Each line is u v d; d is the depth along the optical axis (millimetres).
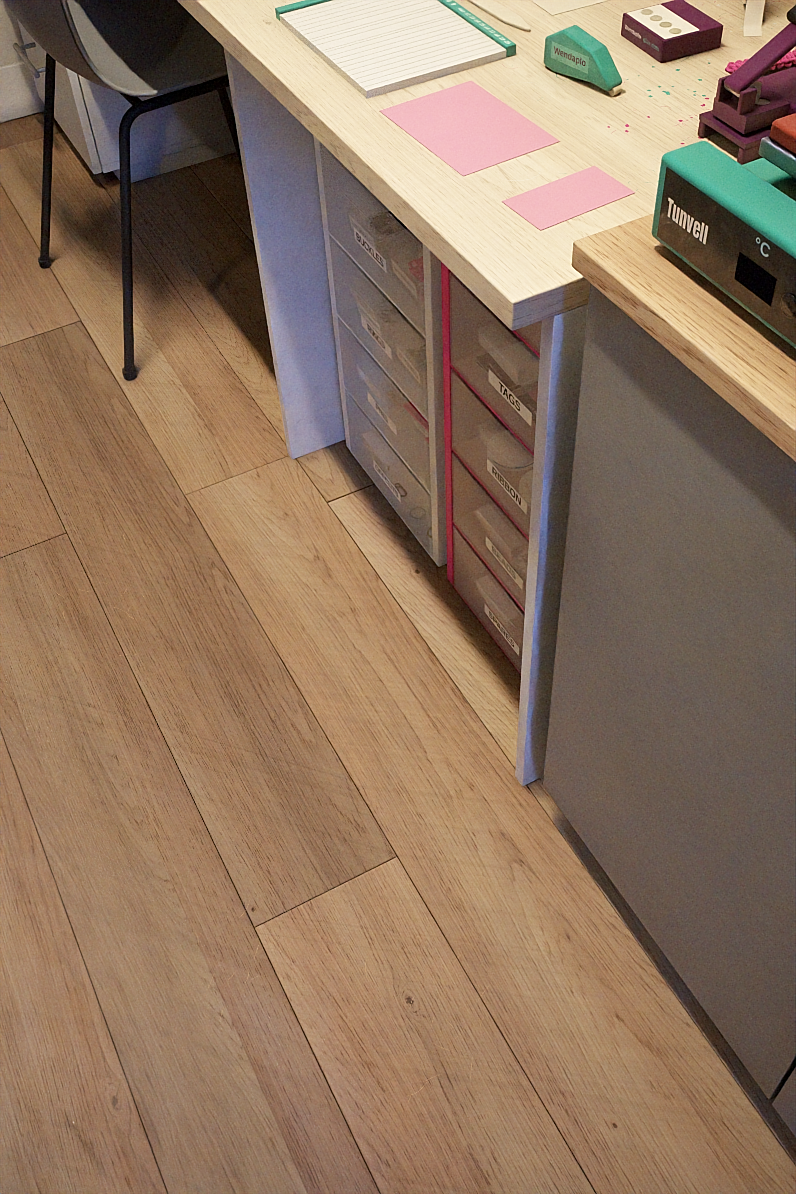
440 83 1132
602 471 949
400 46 1171
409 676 1584
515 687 1564
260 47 1203
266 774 1491
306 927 1351
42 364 2083
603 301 847
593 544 1016
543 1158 1175
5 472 1896
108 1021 1289
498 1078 1229
